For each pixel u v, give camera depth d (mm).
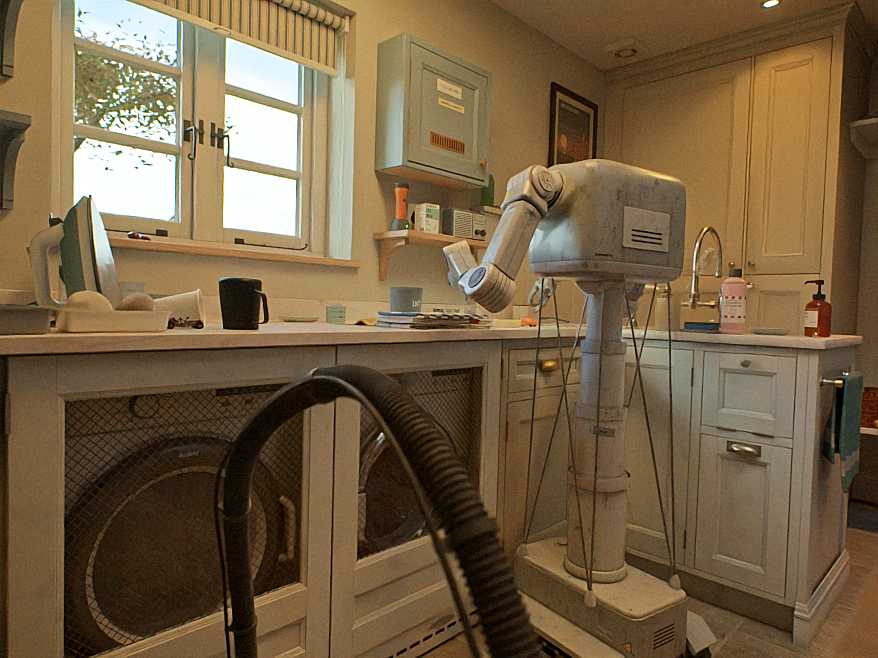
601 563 1596
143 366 1061
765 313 2897
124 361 1037
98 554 1030
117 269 1617
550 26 2918
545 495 2047
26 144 1455
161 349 1059
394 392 444
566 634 1531
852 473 1852
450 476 378
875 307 3135
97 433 1119
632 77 3353
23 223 1458
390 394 443
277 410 610
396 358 1502
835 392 1753
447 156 2309
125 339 1014
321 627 1372
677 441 2013
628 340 2136
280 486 1286
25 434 937
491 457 1804
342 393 522
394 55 2160
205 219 1959
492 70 2724
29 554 948
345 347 1384
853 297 3104
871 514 2937
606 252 1456
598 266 1454
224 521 734
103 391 1017
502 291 1330
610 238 1461
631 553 2133
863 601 174
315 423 1334
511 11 2782
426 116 2226
